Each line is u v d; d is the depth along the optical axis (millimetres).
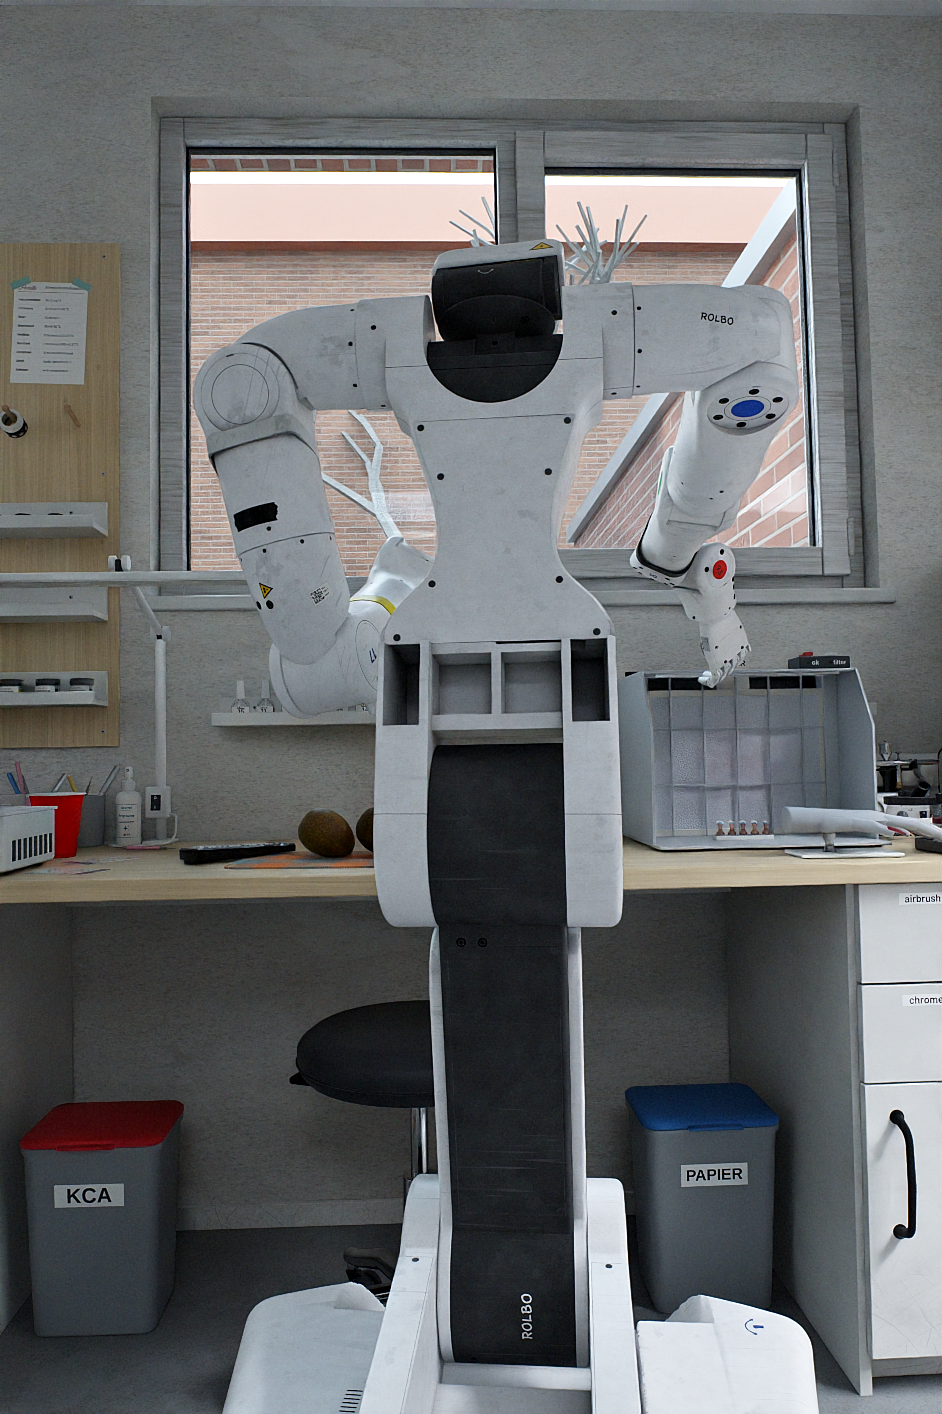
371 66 2135
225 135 2182
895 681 2115
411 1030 1484
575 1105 882
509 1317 873
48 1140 1625
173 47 2120
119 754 2044
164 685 2013
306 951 2040
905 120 2177
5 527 1951
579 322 896
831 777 1842
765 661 2106
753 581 2180
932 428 2145
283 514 919
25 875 1462
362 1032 1480
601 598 2079
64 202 2095
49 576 1701
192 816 2044
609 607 2099
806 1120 1638
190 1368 1537
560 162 2207
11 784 1967
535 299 936
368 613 1009
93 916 2027
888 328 2152
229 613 2067
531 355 905
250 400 931
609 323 894
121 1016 2020
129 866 1563
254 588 943
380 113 2187
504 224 2196
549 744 865
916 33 2188
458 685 904
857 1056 1464
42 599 2029
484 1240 897
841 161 2234
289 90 2126
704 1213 1667
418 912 833
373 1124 2029
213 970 2031
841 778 1835
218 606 2047
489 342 936
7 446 2054
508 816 806
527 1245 891
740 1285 1668
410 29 2143
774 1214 1795
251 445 925
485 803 811
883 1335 1426
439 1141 901
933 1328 1429
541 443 882
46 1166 1624
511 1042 869
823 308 2193
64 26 2113
